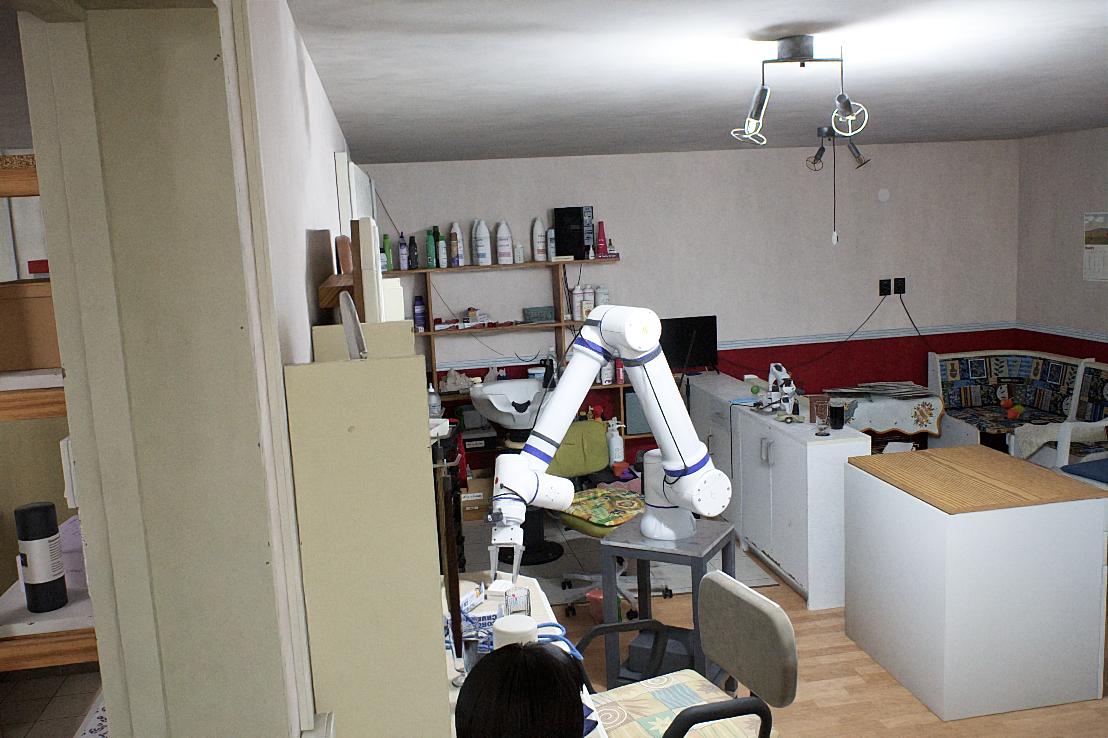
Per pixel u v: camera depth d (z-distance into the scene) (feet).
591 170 19.927
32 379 4.683
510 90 9.377
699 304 20.722
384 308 8.359
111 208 2.702
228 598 2.910
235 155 2.799
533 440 9.995
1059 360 19.872
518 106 10.726
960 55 8.525
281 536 3.399
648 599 11.975
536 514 17.296
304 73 6.312
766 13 6.276
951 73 9.719
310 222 5.877
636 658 11.259
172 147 2.707
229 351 2.811
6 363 4.868
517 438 17.082
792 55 7.172
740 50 7.690
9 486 13.120
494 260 19.846
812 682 12.309
